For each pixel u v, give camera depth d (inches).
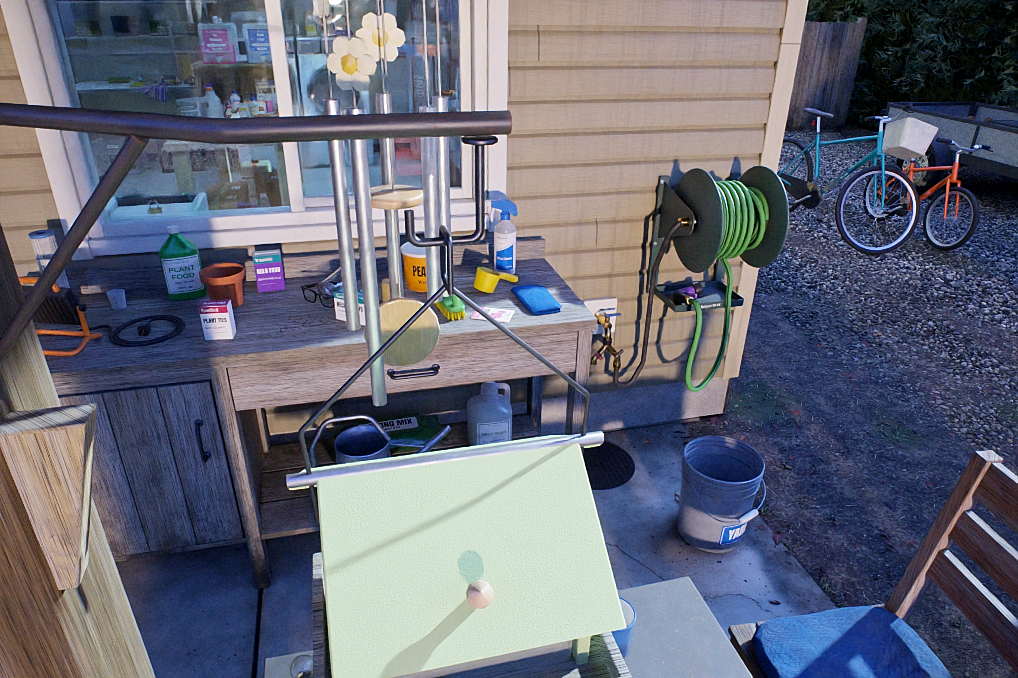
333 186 25.40
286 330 76.20
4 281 23.48
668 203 98.82
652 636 53.48
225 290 79.69
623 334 110.73
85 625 27.03
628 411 118.69
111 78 276.10
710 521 90.48
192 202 105.46
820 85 378.33
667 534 96.19
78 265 85.21
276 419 101.86
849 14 402.88
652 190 101.10
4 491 22.61
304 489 91.09
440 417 109.48
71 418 22.65
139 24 277.06
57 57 75.13
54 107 15.73
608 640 21.79
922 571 60.00
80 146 79.69
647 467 109.89
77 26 263.52
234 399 73.57
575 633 17.88
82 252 84.28
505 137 91.22
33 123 15.92
